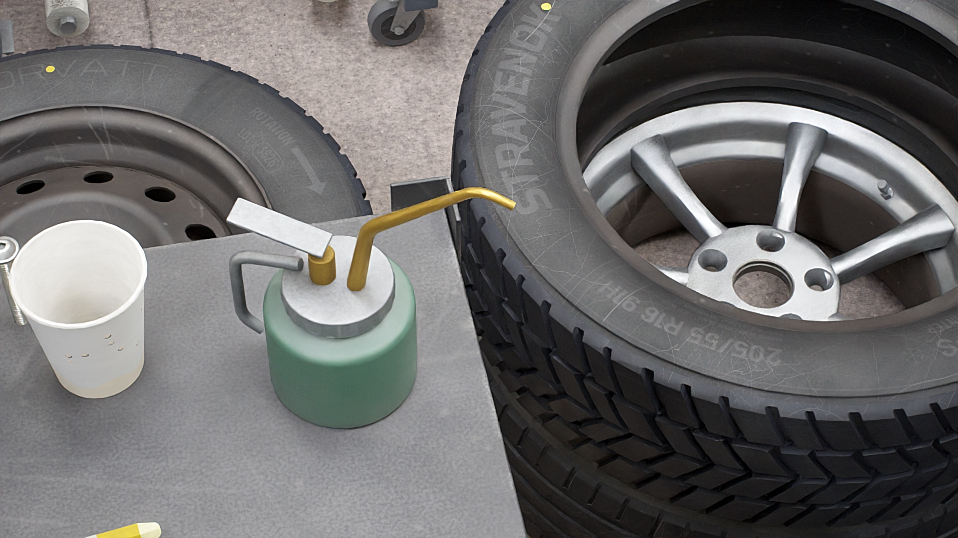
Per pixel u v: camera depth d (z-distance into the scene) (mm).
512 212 1669
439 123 2275
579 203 1702
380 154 2244
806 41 2062
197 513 1003
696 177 2065
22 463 1020
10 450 1025
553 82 1779
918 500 1685
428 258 1108
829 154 2037
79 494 1009
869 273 2147
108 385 1036
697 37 2060
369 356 990
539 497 1835
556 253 1640
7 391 1048
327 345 989
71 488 1011
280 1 2396
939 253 1964
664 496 1700
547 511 1838
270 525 999
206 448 1028
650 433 1631
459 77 2321
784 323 1629
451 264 1106
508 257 1652
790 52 2060
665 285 1651
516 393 1802
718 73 1995
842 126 2022
